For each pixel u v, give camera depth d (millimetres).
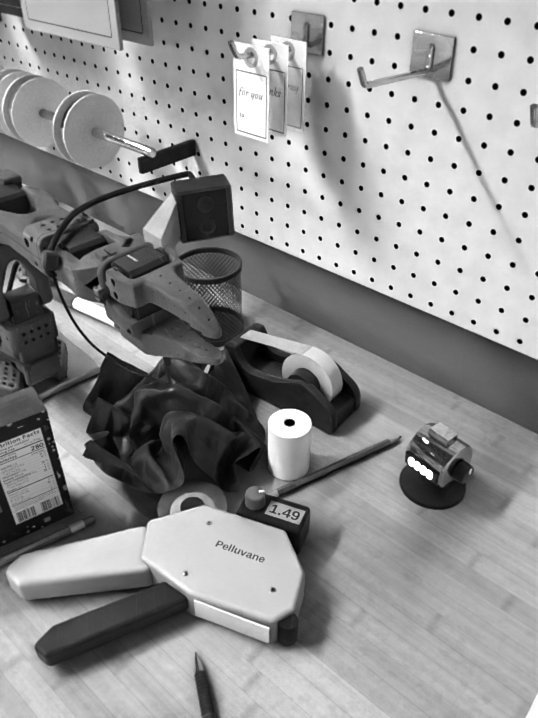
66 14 709
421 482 640
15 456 550
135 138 920
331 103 673
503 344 663
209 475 623
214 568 535
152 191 949
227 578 528
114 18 660
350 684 494
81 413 735
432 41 569
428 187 641
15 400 553
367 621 535
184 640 522
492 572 571
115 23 662
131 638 523
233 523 571
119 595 554
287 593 517
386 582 564
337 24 627
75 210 518
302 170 740
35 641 521
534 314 625
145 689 491
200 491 645
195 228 502
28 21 763
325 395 708
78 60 928
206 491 645
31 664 506
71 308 905
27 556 549
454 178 618
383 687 492
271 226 815
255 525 570
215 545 552
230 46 587
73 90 969
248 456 658
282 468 646
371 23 603
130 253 451
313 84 677
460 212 629
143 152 783
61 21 721
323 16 631
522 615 538
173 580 528
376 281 740
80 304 882
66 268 475
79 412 736
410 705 481
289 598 513
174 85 818
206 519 575
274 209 798
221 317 809
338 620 535
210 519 575
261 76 612
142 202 1049
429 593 555
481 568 574
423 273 691
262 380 732
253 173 794
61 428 716
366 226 714
